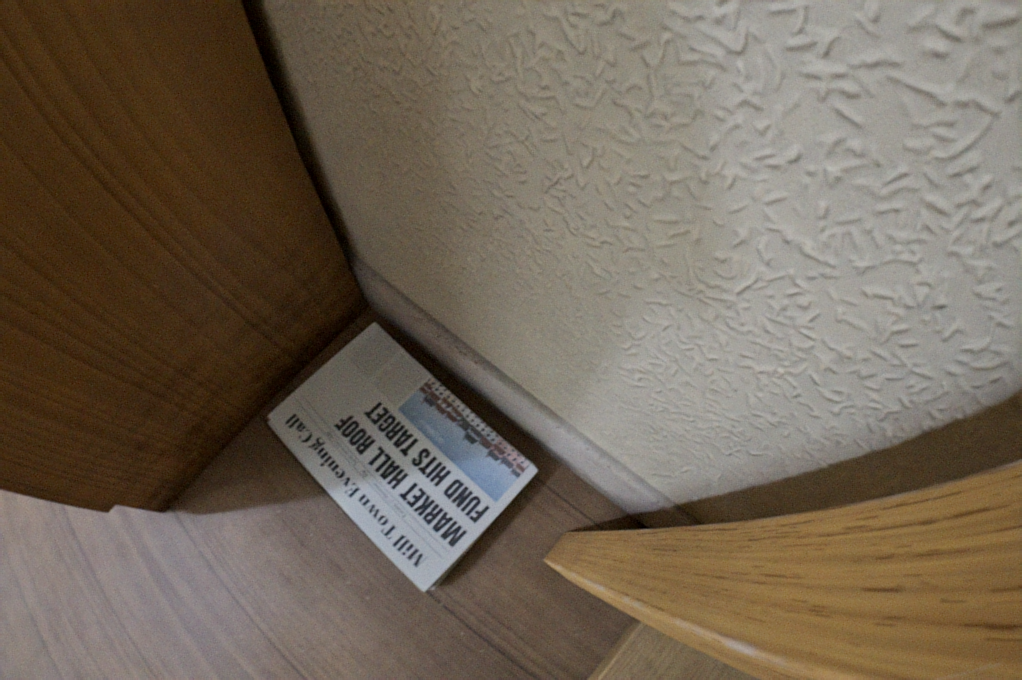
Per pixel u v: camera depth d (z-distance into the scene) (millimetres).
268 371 478
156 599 376
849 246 111
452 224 286
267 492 460
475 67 165
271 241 371
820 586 68
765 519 110
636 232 179
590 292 236
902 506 60
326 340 547
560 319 282
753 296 156
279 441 492
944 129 66
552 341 314
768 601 80
